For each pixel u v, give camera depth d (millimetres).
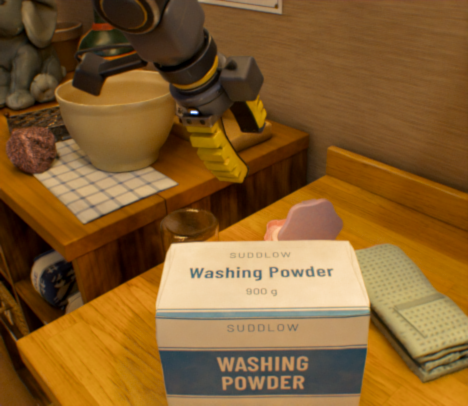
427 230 630
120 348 480
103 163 675
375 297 478
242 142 728
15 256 911
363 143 722
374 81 669
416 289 481
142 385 441
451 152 624
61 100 623
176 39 316
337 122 743
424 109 630
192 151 739
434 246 601
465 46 562
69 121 635
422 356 419
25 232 908
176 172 683
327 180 752
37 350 480
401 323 443
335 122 746
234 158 417
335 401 379
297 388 372
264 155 723
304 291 355
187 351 354
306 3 703
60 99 625
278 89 807
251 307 343
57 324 511
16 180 682
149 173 680
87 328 505
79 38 1110
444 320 440
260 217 671
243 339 346
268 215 675
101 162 675
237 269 379
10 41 894
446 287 537
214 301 350
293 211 551
